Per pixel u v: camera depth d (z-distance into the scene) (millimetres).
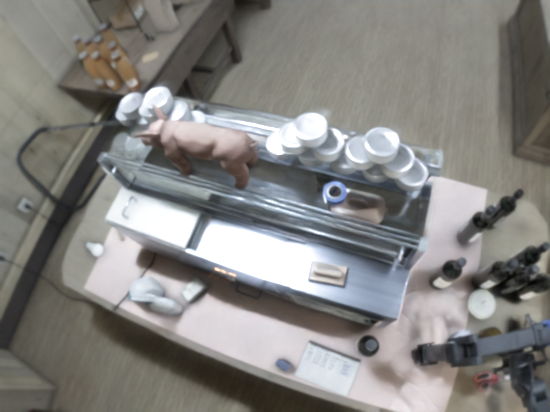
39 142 2123
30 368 2025
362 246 1057
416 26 2997
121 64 1747
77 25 2113
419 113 2555
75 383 1963
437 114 2534
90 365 2010
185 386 1912
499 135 2397
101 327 2118
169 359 1992
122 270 1505
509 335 820
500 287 1212
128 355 2022
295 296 1134
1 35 1600
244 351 1302
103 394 1921
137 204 1225
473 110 2517
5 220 1986
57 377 1987
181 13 2250
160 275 1476
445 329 1246
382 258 1064
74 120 2377
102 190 1711
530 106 2191
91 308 2183
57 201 2302
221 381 1909
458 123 2480
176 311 1343
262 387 1873
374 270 1051
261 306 1373
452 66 2735
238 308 1379
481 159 2329
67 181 2408
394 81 2718
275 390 1858
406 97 2634
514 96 2493
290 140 922
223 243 1146
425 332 1252
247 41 3131
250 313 1365
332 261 1079
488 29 2913
